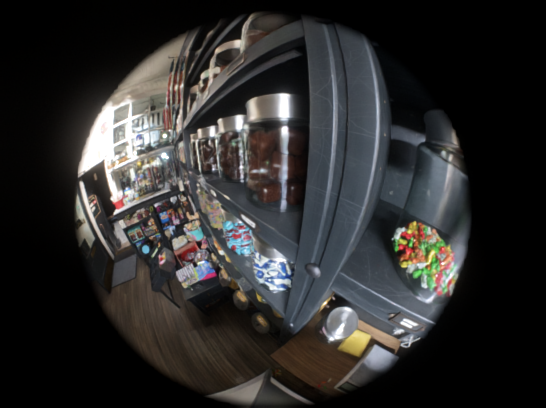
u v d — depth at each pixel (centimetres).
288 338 41.2
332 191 11.0
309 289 18.2
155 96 119.0
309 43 5.0
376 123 5.9
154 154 159.5
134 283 119.7
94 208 104.4
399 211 24.5
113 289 84.1
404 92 9.0
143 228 174.9
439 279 5.7
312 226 13.7
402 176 23.6
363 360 21.2
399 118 17.8
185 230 142.5
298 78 18.9
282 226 21.0
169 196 193.4
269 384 20.4
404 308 6.6
